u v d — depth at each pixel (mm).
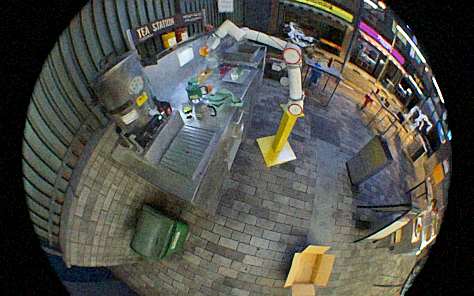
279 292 916
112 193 678
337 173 1591
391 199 1276
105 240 563
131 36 372
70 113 289
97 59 320
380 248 905
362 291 593
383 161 906
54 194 194
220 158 928
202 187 734
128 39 363
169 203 1419
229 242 1233
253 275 1046
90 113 440
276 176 1591
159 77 772
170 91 961
